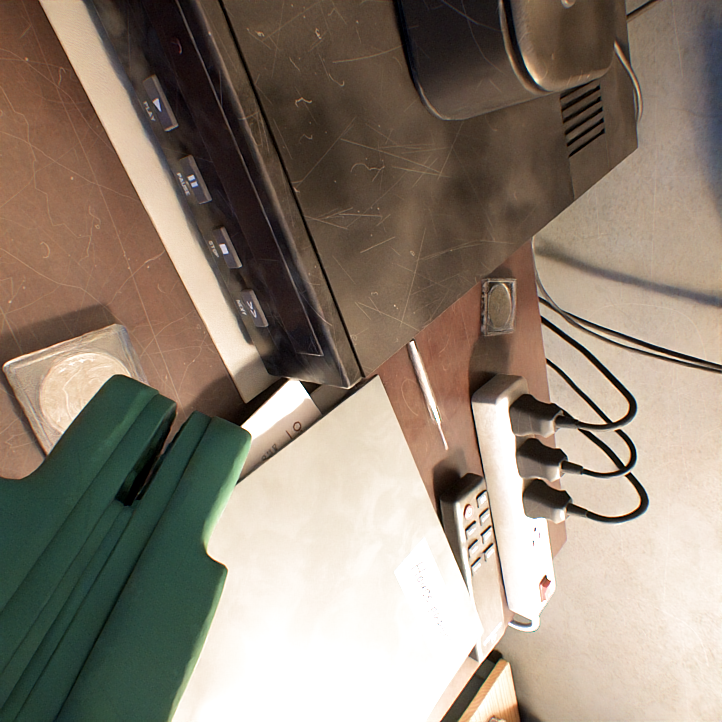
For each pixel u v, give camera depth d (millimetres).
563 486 838
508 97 237
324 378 252
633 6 523
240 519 270
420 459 414
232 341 284
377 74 237
